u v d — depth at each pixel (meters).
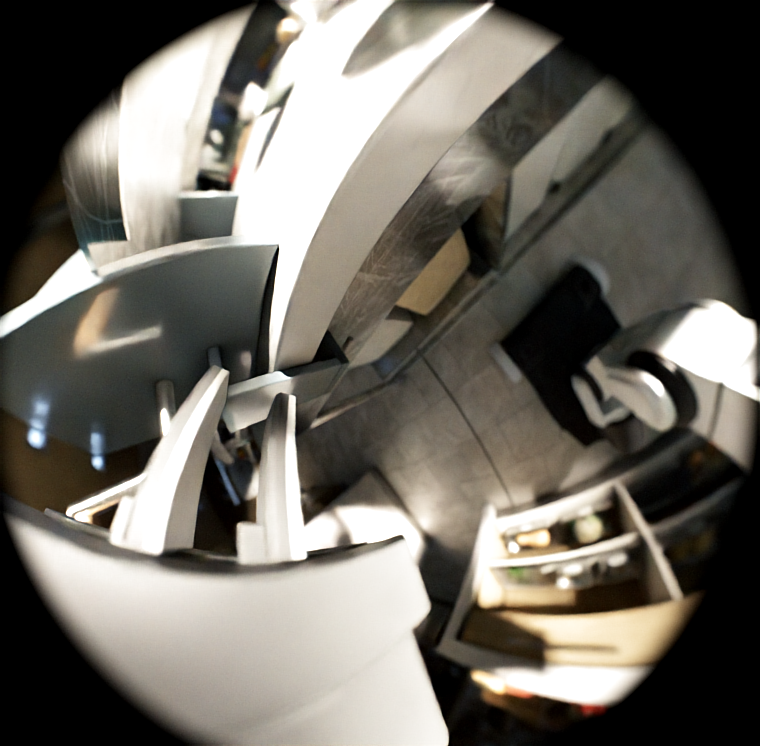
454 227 0.128
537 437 0.585
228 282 0.065
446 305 0.567
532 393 0.576
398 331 0.627
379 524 1.149
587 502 0.304
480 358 0.719
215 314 0.073
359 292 0.158
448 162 0.053
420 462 1.136
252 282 0.077
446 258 0.335
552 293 0.317
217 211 0.129
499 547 0.590
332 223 0.050
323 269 0.071
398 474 1.318
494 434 0.751
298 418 0.373
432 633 1.031
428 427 1.023
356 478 1.782
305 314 0.091
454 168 0.059
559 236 0.271
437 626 1.125
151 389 0.059
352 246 0.068
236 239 0.053
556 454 0.514
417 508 1.290
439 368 0.879
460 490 0.966
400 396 1.100
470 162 0.053
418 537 1.234
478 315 0.663
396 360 0.789
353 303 0.168
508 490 0.730
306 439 2.407
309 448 2.445
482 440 0.805
